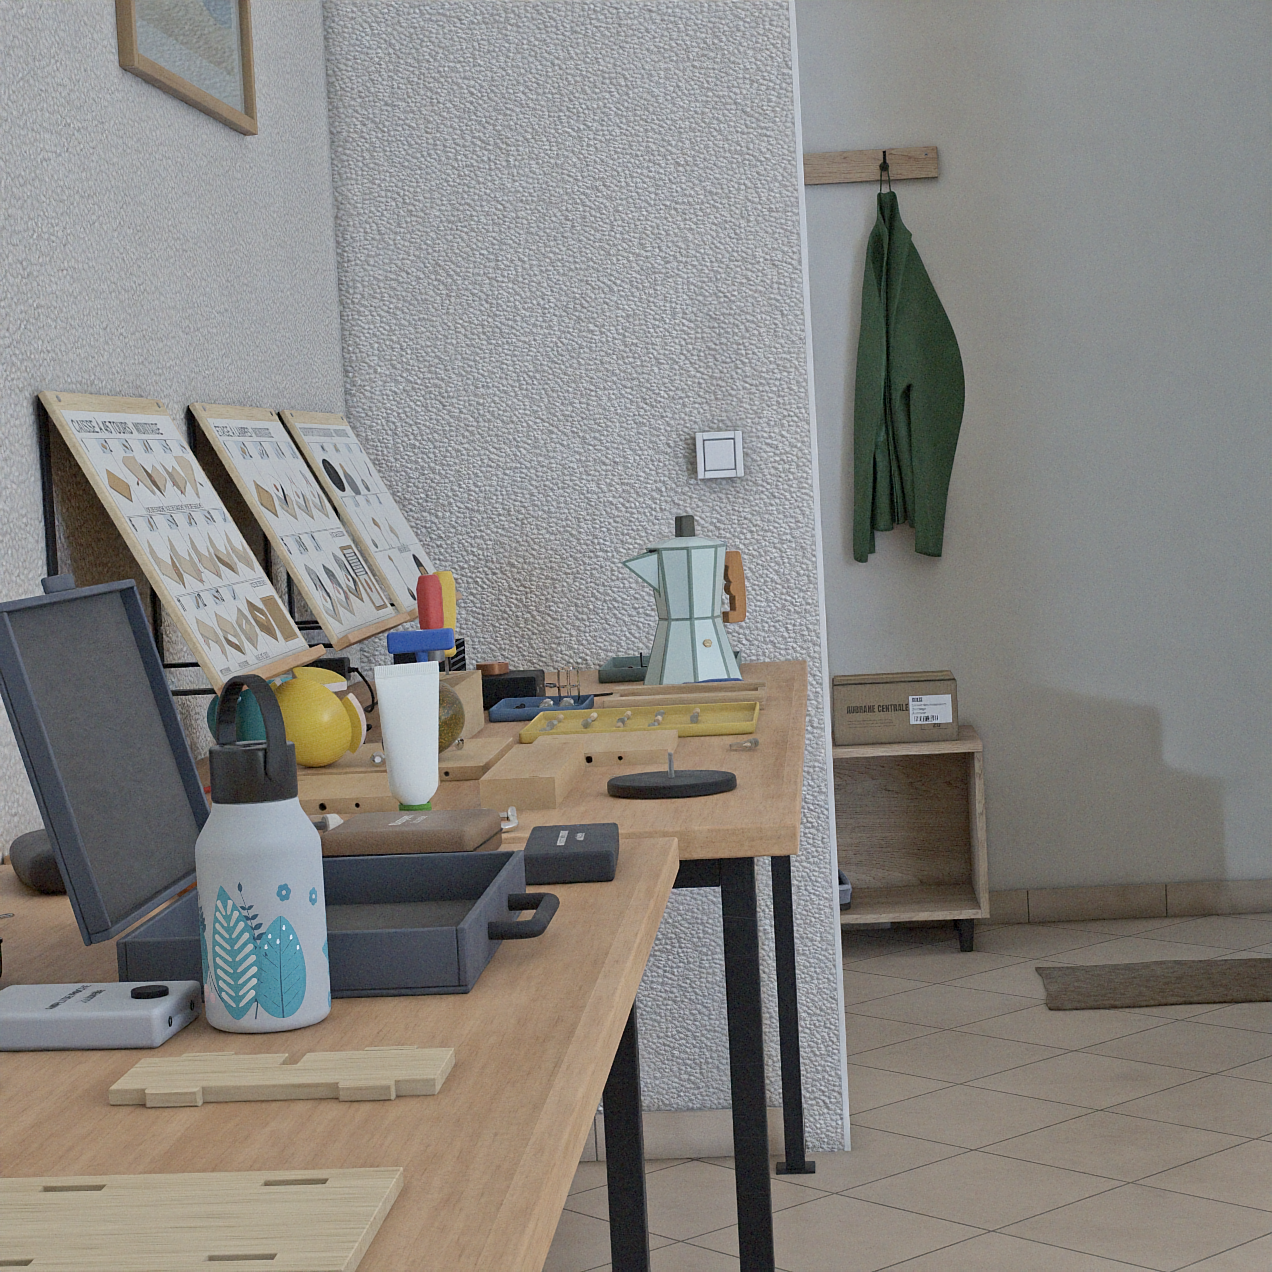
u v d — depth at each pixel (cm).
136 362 287.7
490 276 411.0
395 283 412.2
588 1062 140.3
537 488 412.7
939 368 599.1
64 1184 117.3
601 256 409.6
